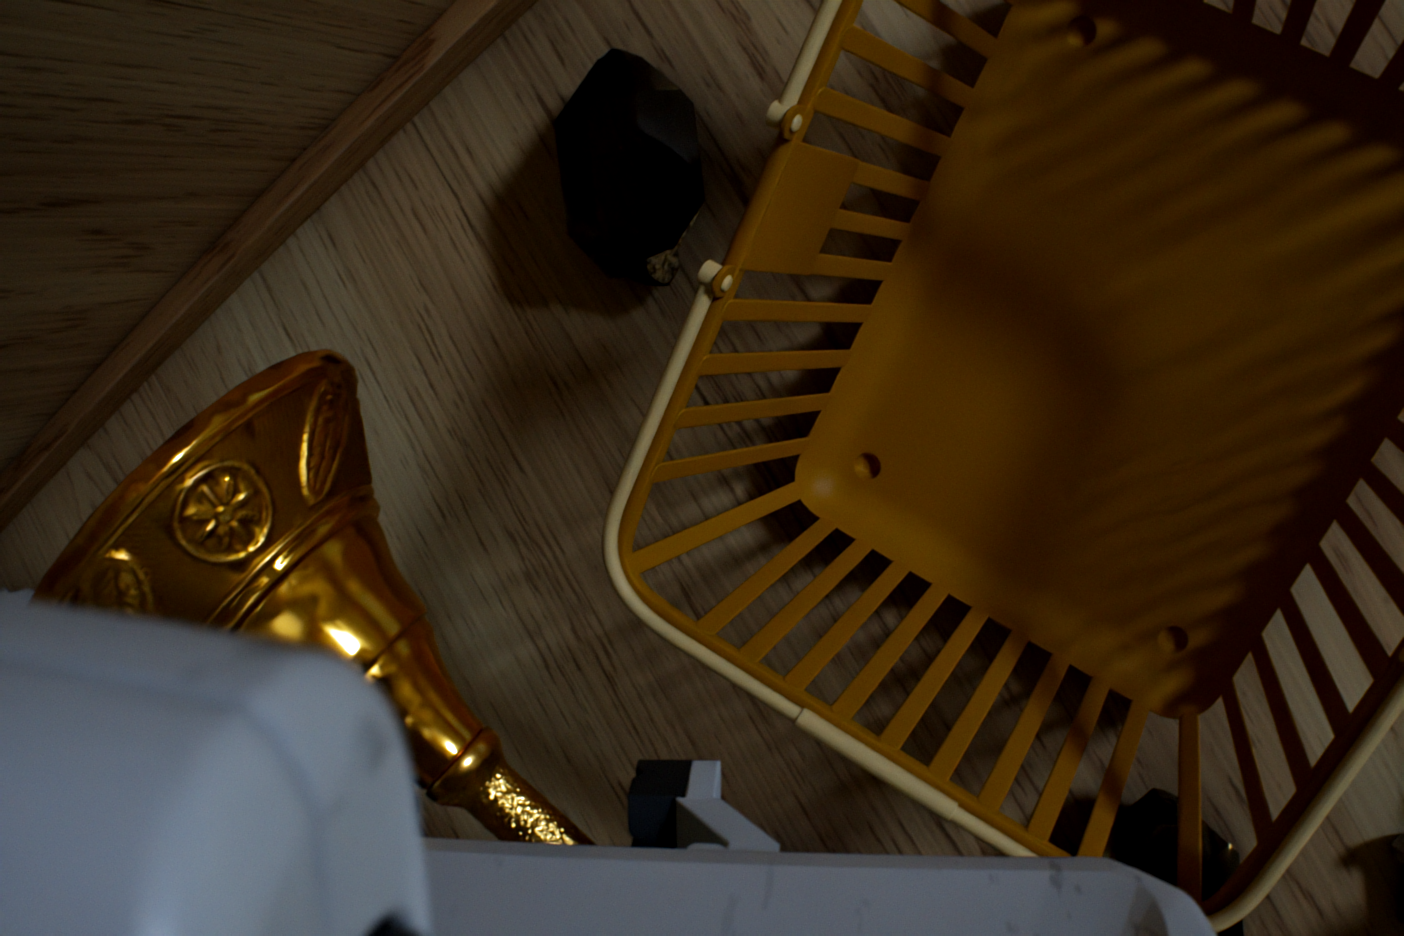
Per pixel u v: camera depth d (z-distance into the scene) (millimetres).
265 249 360
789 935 140
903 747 308
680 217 291
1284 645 265
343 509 192
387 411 358
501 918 143
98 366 388
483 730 201
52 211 290
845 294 294
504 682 358
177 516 169
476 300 338
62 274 321
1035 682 291
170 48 258
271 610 182
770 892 149
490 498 348
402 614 195
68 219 297
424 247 342
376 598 193
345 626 188
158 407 399
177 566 172
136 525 166
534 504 342
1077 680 286
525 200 326
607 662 341
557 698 351
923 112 278
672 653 332
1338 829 267
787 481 309
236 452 174
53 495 432
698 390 314
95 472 419
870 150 285
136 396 403
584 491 334
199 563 173
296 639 184
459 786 196
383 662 190
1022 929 140
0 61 229
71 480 426
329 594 187
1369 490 252
